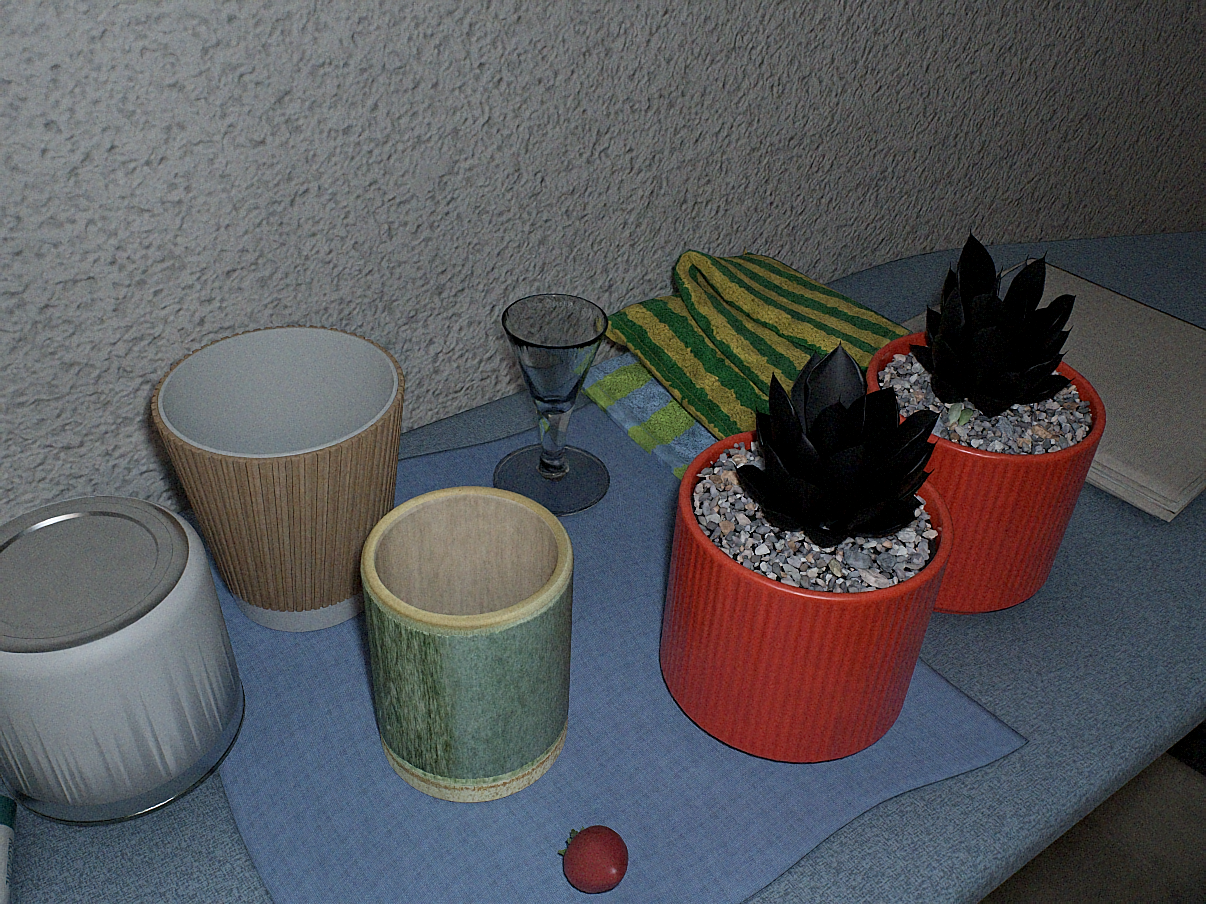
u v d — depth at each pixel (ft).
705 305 2.122
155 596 1.327
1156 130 3.390
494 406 2.198
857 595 1.330
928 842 1.457
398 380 1.597
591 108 2.091
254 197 1.786
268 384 1.727
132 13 1.543
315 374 1.732
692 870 1.405
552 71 1.998
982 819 1.489
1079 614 1.806
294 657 1.658
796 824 1.463
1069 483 1.640
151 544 1.405
